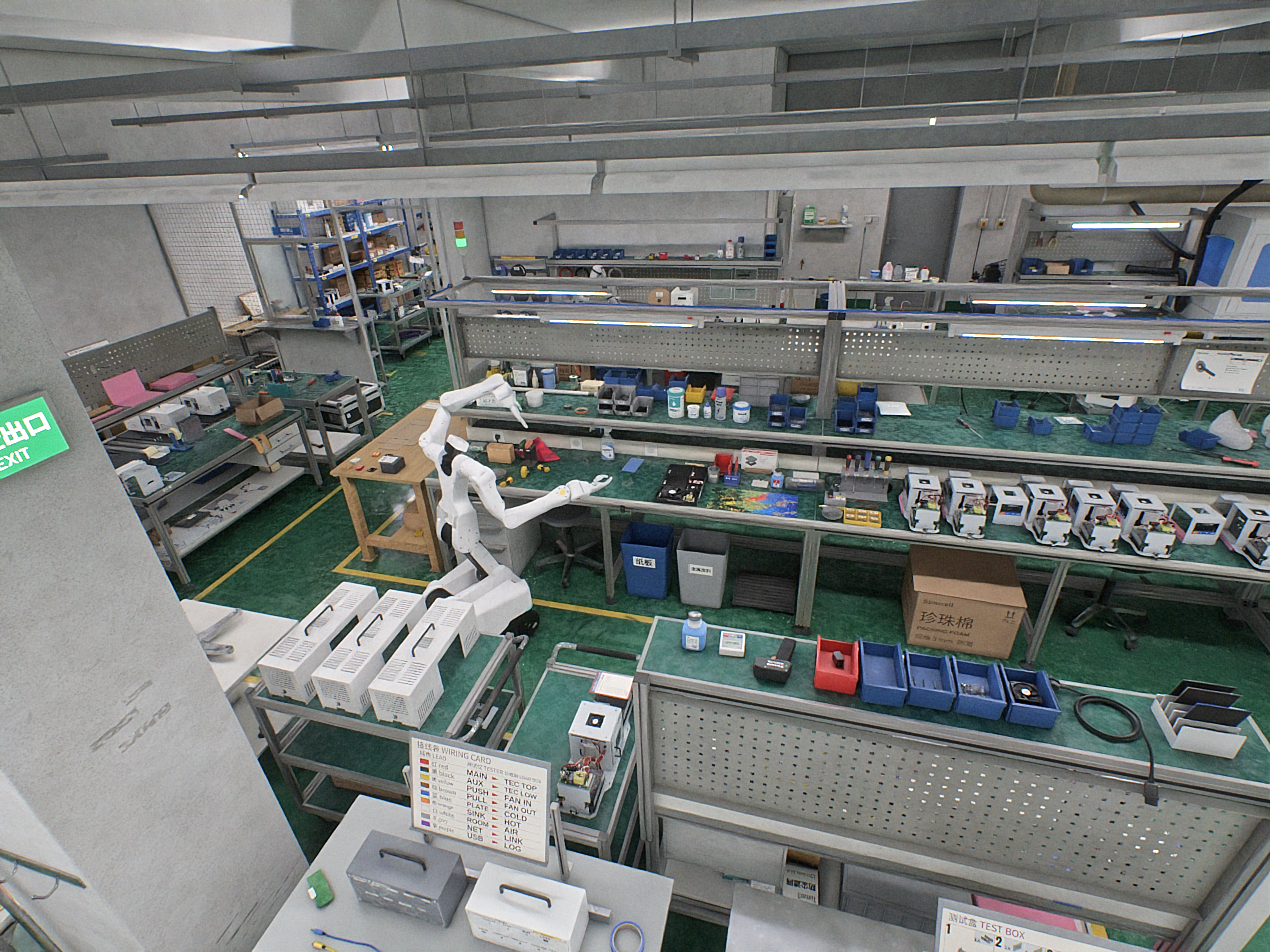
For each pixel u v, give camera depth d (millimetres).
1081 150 1548
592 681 2578
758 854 2173
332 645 2746
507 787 1799
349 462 4474
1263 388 3177
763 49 5590
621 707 2372
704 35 1766
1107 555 3118
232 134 8020
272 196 2158
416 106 1975
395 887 1789
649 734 1891
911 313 3145
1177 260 6352
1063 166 1538
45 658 1482
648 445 4212
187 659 1838
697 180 1773
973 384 3547
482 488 3257
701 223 5928
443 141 5165
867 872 2252
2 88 2484
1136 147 1517
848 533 3454
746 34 1739
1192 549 3124
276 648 2514
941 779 1692
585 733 2170
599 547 4646
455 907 1858
